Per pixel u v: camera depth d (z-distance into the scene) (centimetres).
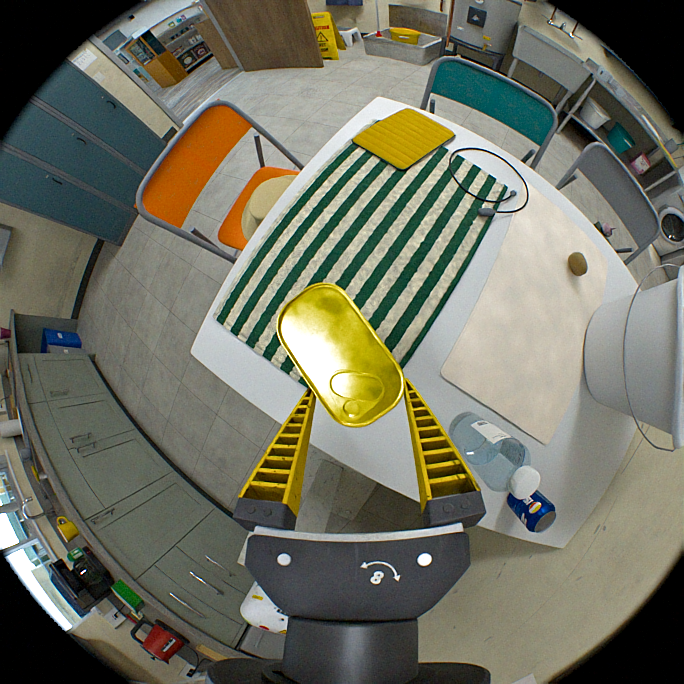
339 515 113.0
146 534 63.6
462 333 38.0
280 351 41.3
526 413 36.3
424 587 5.6
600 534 23.6
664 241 60.6
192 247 126.0
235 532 102.0
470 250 37.9
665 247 62.9
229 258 72.6
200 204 126.5
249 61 112.5
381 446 39.7
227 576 70.9
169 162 43.9
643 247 35.4
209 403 122.9
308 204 41.2
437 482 9.9
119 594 24.6
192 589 52.4
